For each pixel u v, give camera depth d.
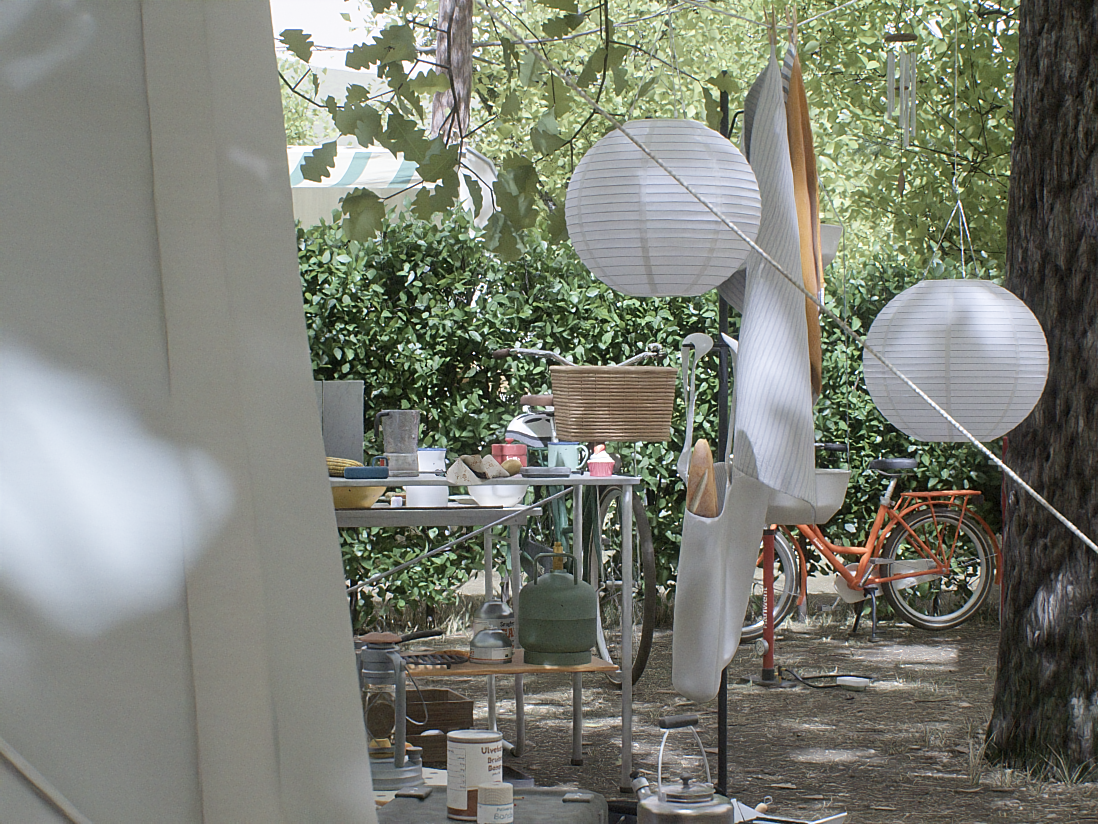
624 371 7.641
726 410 5.348
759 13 14.643
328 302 9.171
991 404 4.807
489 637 5.718
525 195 4.933
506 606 5.917
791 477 3.787
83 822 1.548
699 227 3.344
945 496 9.908
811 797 5.604
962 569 10.055
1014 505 6.093
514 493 6.173
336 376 9.221
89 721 1.619
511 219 4.884
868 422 9.890
